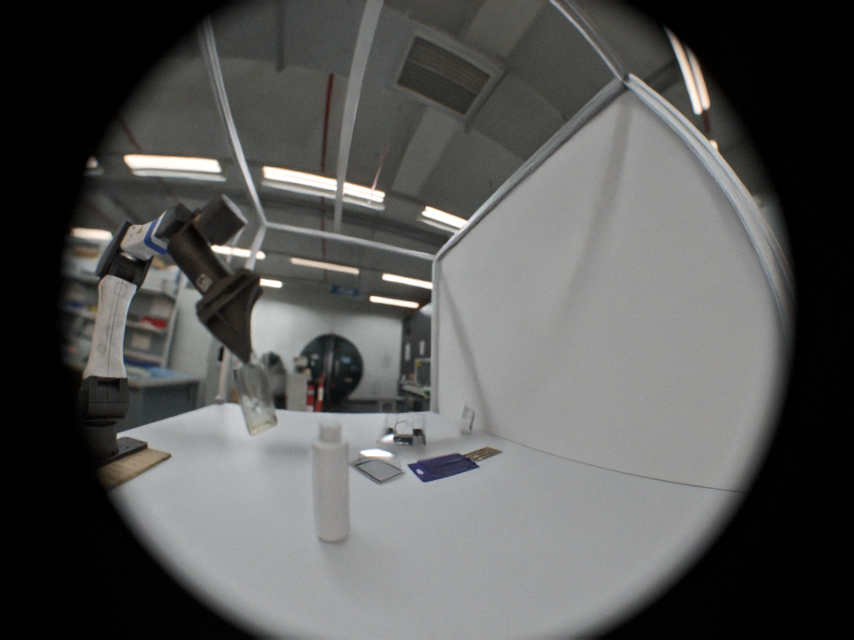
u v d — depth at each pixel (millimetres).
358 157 1939
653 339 287
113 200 1029
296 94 1168
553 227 550
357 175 2184
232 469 266
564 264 510
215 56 202
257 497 217
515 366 635
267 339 4495
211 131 1221
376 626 73
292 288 5071
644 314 309
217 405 624
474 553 167
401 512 255
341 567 135
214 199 202
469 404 827
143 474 134
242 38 392
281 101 1192
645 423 267
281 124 1410
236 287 227
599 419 359
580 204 462
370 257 3420
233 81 874
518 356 631
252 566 100
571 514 207
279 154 1737
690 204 215
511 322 682
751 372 120
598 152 394
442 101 894
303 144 1683
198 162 1037
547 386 511
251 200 735
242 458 318
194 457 248
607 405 350
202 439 329
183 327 1279
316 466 200
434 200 2621
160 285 1030
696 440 174
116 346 160
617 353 354
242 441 397
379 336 5825
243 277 235
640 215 316
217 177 1229
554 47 789
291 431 562
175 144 1160
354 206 2707
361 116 1483
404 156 1628
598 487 254
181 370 1193
